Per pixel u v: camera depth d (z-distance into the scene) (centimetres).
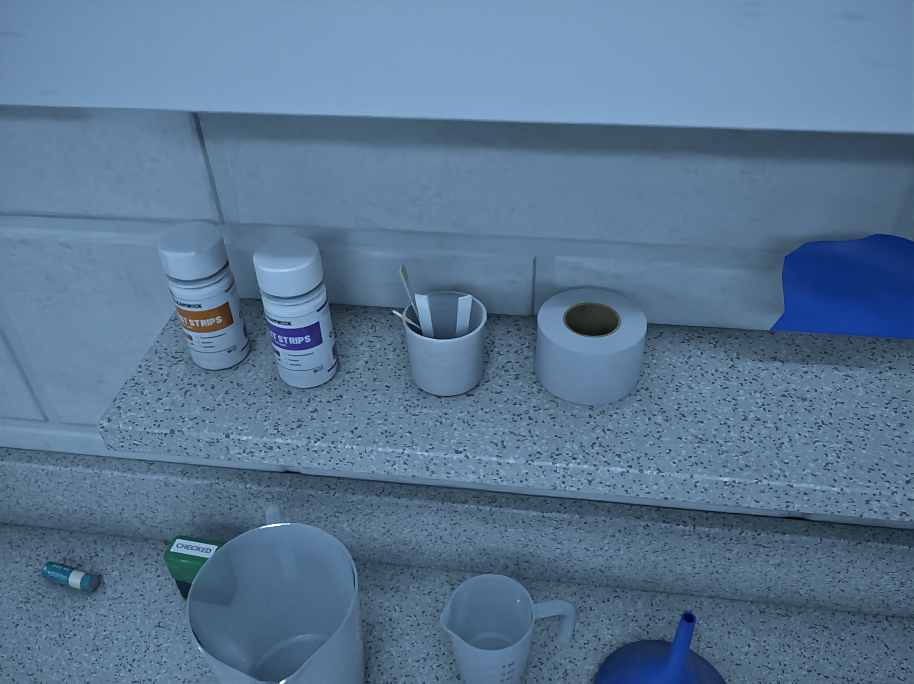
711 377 46.6
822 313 40.8
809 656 61.4
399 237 50.0
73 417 65.3
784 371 46.8
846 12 23.2
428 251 50.2
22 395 64.5
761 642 62.4
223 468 66.3
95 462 67.2
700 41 24.2
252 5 25.5
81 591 67.9
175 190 49.7
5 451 68.5
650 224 46.4
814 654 61.5
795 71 24.4
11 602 67.2
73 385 62.7
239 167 47.9
